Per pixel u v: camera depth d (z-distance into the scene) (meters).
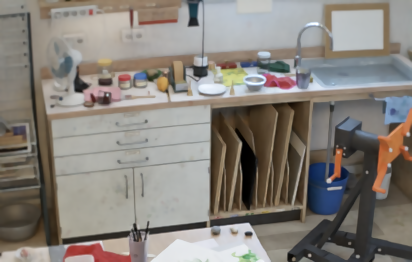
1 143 4.402
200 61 4.836
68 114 4.395
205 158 4.778
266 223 5.188
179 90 4.652
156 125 4.590
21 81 4.811
